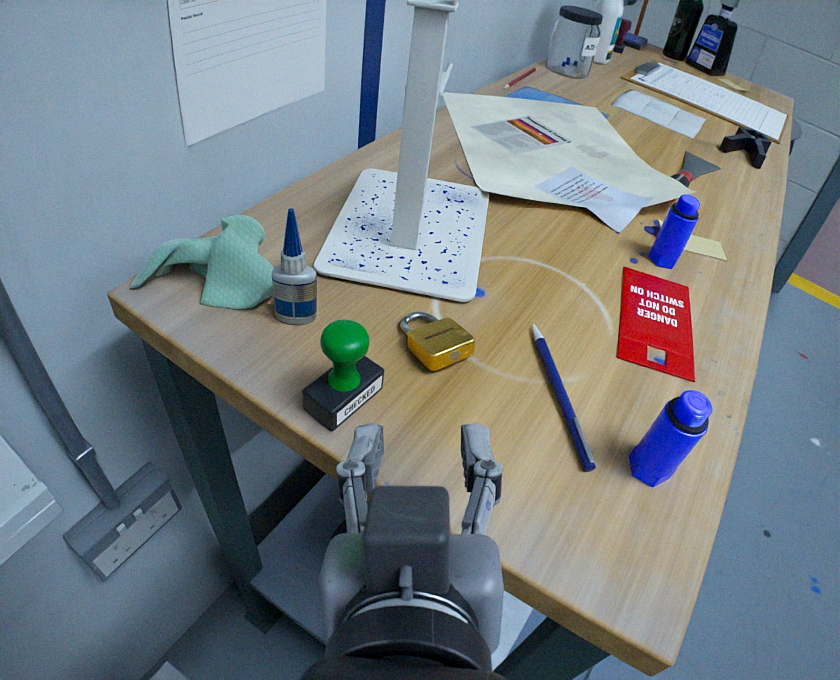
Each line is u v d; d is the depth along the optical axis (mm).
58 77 374
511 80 884
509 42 1018
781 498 1383
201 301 430
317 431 359
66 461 564
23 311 443
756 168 770
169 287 441
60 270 459
